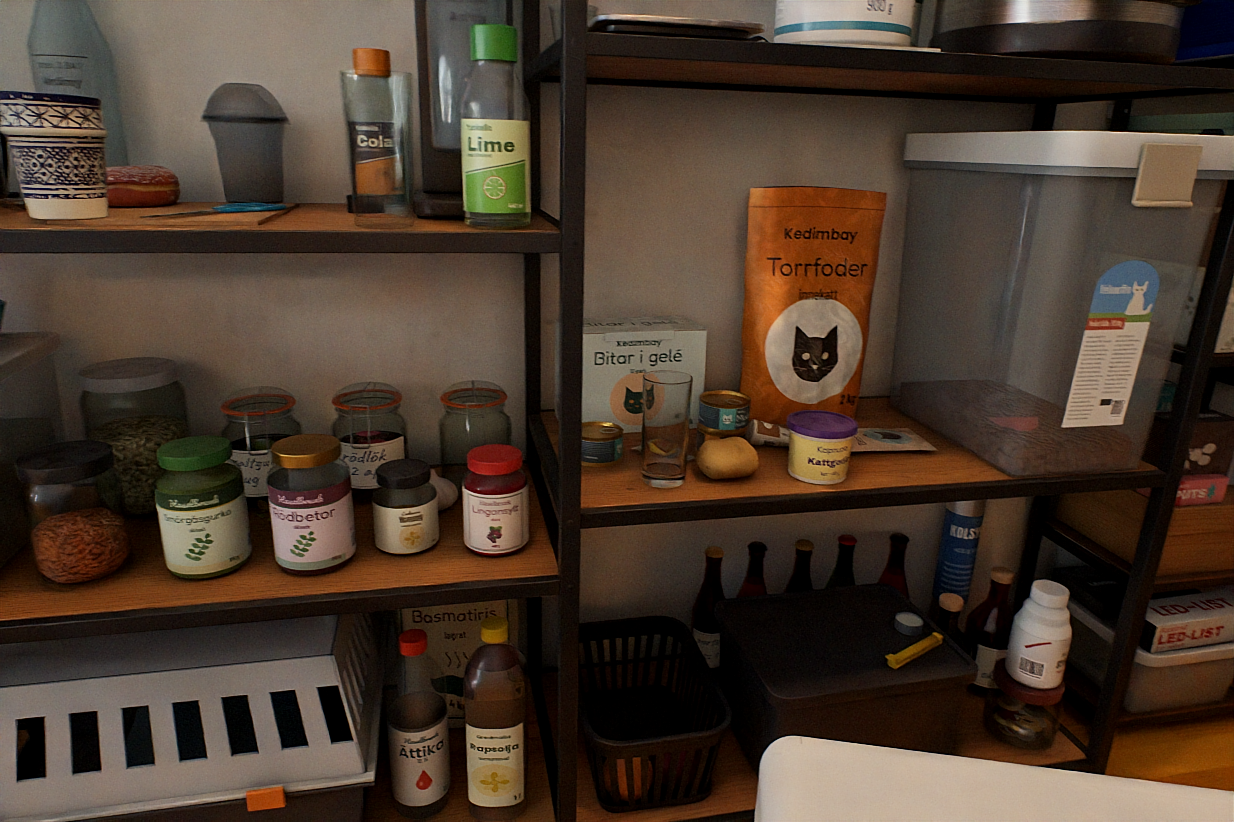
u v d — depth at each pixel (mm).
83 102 716
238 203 907
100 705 876
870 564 1469
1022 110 1262
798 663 1104
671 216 1196
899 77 962
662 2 1103
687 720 1218
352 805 962
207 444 877
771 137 1191
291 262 1105
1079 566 1528
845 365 1167
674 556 1376
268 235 731
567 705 953
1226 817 381
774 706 1049
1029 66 834
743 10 1128
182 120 1026
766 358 1154
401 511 920
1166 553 1277
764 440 1084
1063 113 1278
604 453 1006
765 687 1048
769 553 1415
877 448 1076
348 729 1205
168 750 896
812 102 1188
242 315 1112
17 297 1048
